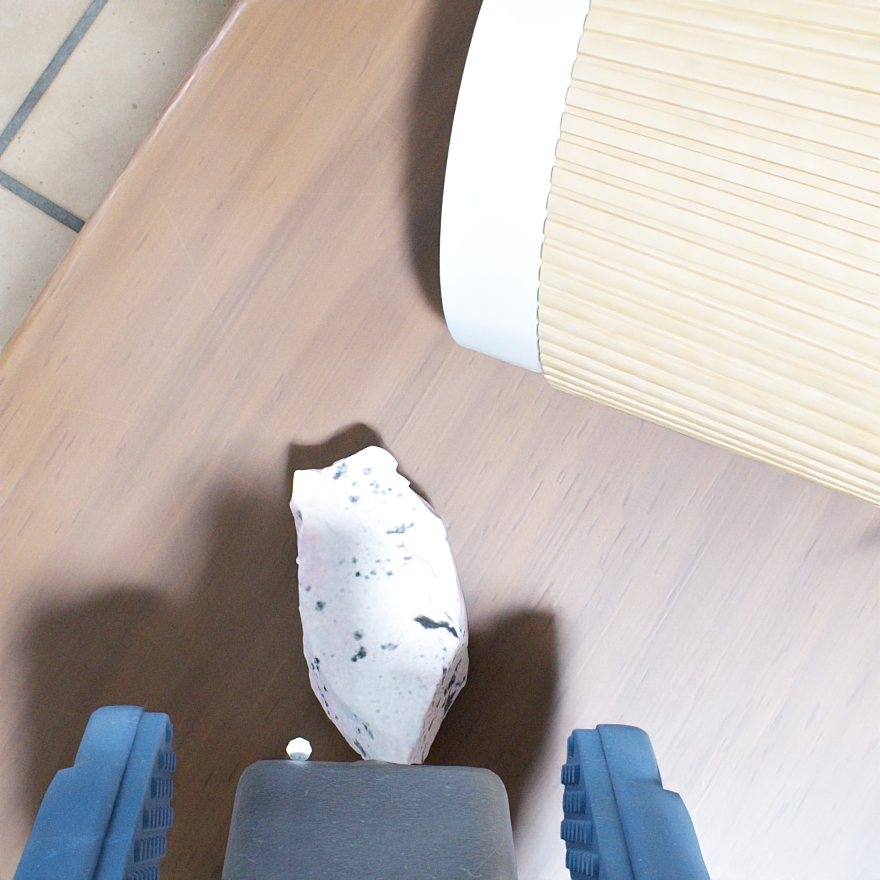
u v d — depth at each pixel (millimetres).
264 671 331
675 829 226
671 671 328
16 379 341
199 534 335
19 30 1143
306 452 337
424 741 306
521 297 280
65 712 331
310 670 313
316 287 341
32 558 336
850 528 331
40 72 1139
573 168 266
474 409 337
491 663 330
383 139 345
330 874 160
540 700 328
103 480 337
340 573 307
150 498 337
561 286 273
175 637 333
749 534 331
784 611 329
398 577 306
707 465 333
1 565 336
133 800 228
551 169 268
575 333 278
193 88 348
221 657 332
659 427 335
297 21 349
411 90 346
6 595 335
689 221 260
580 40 265
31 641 334
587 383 290
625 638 329
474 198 274
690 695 328
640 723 327
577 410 336
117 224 345
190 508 336
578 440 335
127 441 338
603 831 226
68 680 332
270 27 349
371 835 167
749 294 261
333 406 338
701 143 259
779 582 330
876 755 325
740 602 330
